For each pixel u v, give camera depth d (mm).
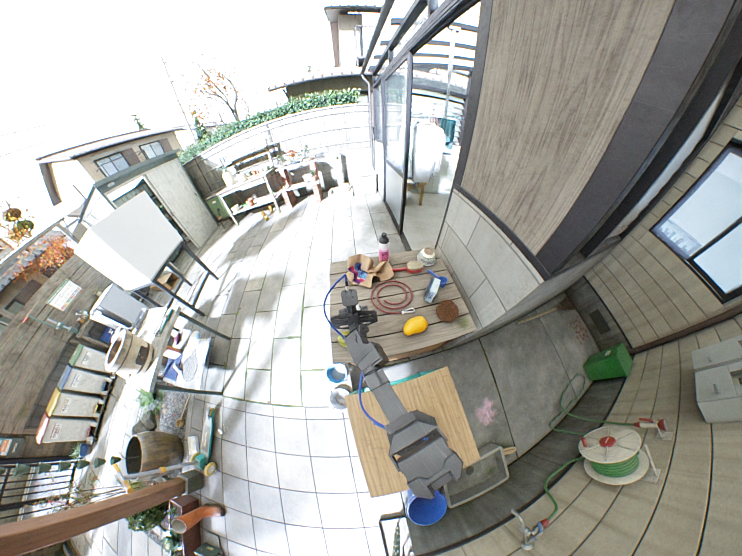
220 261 1887
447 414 440
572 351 824
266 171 2108
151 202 586
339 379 909
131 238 426
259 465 460
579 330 935
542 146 219
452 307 665
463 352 1083
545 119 173
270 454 542
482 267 626
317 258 1818
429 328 644
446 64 1181
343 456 615
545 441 408
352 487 454
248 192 2668
